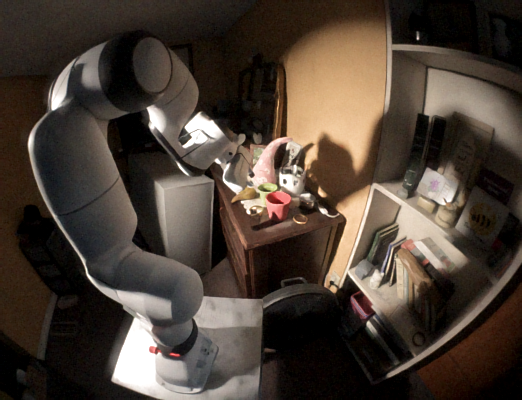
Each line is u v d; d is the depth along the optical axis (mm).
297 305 913
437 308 569
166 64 192
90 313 1208
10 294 689
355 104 682
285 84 1128
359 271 898
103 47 146
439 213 462
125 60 147
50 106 162
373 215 793
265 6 1001
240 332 549
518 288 253
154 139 2292
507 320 265
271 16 990
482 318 400
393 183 689
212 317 595
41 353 730
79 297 1318
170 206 1201
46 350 799
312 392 811
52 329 985
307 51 830
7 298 642
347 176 845
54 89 170
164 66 189
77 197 172
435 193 562
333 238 982
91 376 775
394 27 394
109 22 889
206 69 2303
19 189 1040
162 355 395
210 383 411
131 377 394
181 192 1219
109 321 1182
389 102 534
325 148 948
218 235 2027
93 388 705
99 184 192
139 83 171
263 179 1055
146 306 261
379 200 757
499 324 301
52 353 803
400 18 377
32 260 1079
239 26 1519
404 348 599
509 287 298
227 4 1103
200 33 1855
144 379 397
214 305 633
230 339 530
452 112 474
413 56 429
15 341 534
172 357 388
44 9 312
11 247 845
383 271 863
